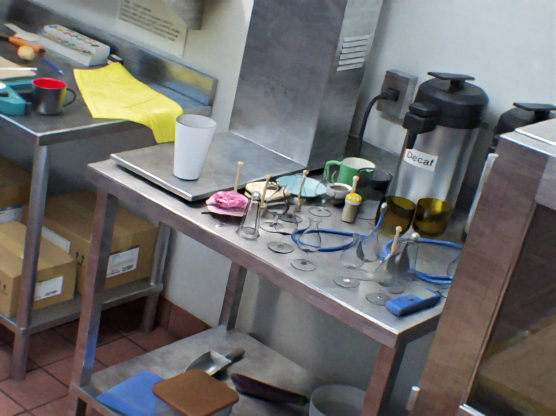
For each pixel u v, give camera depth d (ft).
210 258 10.443
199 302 10.711
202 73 9.842
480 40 7.885
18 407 9.515
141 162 7.916
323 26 7.928
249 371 9.547
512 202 5.316
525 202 5.268
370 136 8.774
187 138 7.548
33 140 8.548
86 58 10.390
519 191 5.275
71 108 9.185
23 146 12.092
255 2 8.317
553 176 5.133
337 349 9.600
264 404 9.107
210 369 9.472
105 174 7.818
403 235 7.656
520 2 7.600
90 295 8.481
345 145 8.641
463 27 7.953
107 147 11.094
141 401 8.831
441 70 8.169
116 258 10.380
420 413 6.044
